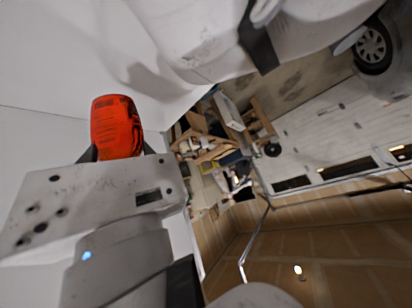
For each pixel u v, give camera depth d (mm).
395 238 2024
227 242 3753
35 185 97
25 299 281
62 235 84
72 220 91
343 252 2120
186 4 72
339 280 1722
